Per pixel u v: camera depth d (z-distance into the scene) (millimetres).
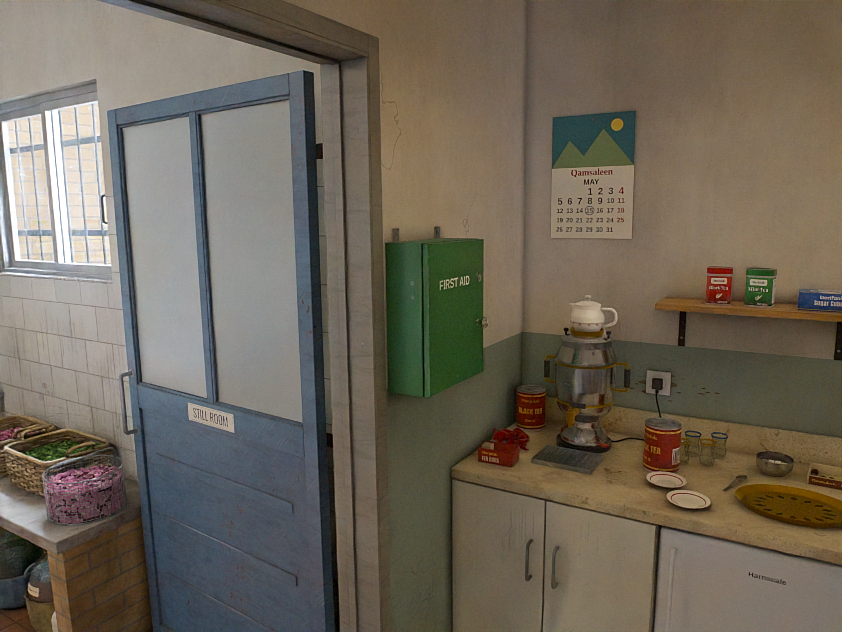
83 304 2662
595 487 1885
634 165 2196
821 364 1984
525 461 2092
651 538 1737
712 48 2018
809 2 1865
